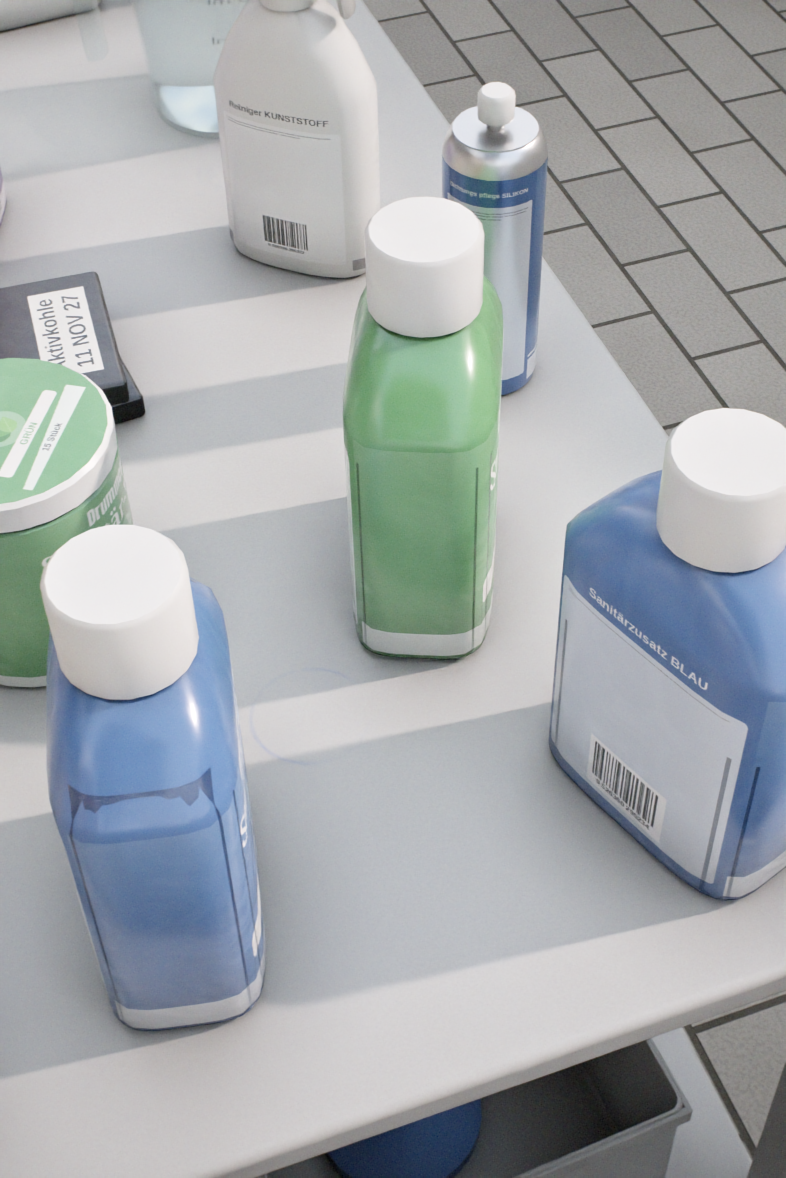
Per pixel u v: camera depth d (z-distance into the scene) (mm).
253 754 743
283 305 958
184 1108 631
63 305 913
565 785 729
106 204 1029
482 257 673
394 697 763
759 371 2013
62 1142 623
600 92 2439
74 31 1171
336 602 803
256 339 938
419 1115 641
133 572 543
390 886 696
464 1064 641
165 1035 652
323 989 664
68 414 721
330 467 867
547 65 2492
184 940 602
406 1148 974
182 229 1010
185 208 1024
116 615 531
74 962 674
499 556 822
